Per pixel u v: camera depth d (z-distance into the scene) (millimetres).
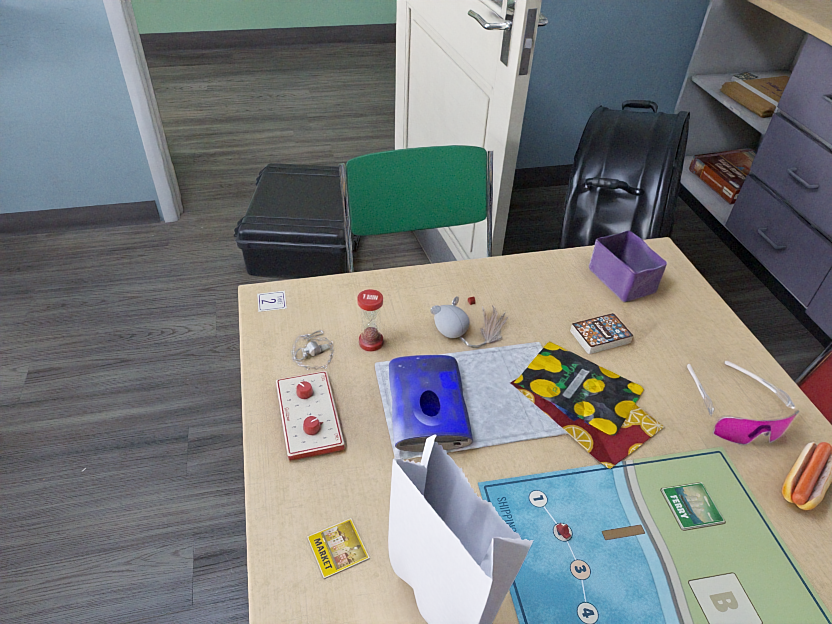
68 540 1603
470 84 1796
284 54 3983
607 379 1048
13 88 2169
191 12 3817
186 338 2137
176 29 3861
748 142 2968
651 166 1669
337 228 2271
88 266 2397
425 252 2506
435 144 2169
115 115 2303
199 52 3961
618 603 778
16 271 2362
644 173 1666
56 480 1727
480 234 1928
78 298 2265
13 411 1891
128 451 1802
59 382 1979
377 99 3550
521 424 972
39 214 2488
